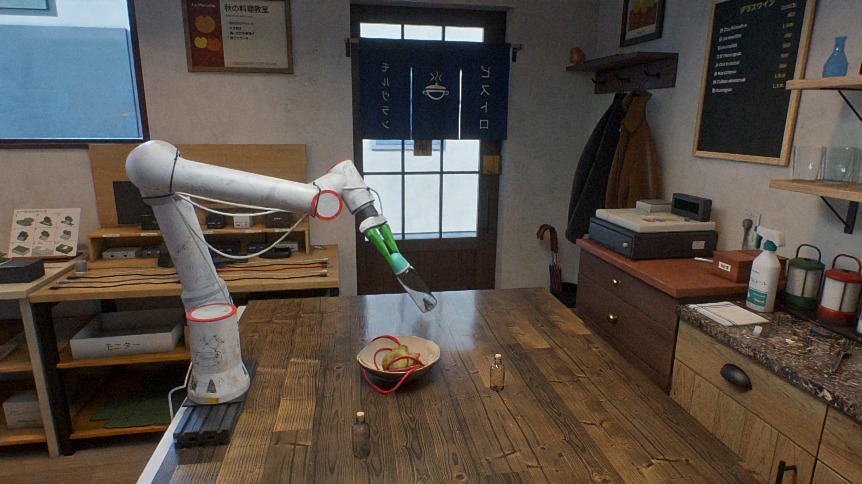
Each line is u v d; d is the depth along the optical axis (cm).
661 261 179.7
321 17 247.9
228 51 243.2
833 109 145.3
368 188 136.9
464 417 122.6
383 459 107.2
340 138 263.3
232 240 261.1
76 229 236.0
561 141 286.0
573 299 282.6
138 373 263.4
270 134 256.5
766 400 121.6
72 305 258.4
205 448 110.2
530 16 266.4
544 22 268.5
